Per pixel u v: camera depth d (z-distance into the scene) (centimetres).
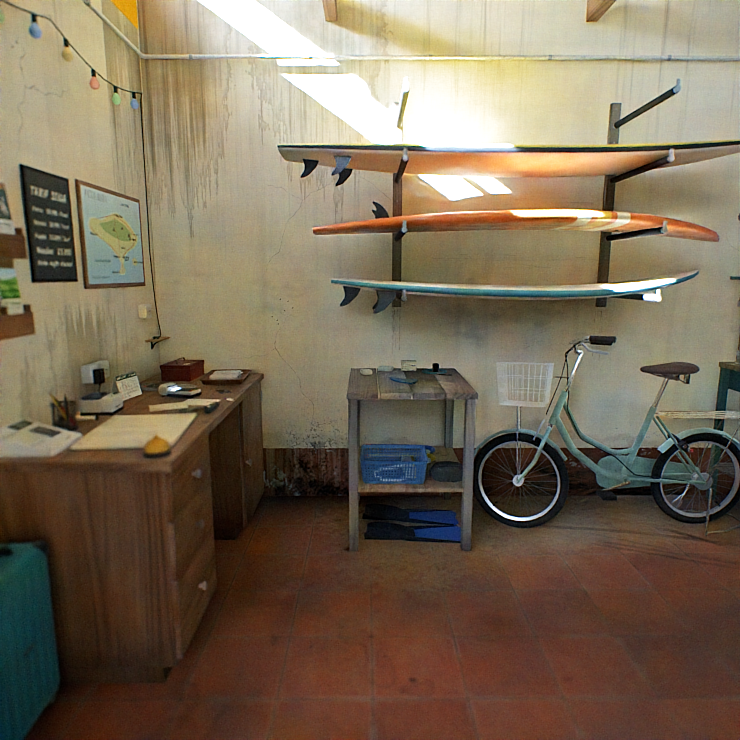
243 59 286.6
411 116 292.0
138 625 174.6
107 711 166.8
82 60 228.2
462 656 190.8
